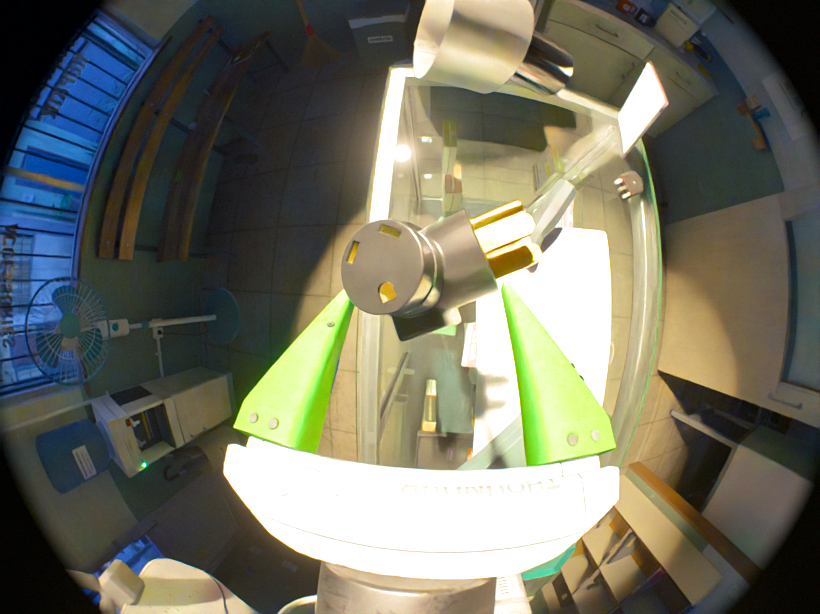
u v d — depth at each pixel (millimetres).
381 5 680
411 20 905
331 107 1208
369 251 110
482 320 298
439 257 119
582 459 60
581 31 480
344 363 1268
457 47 166
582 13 371
